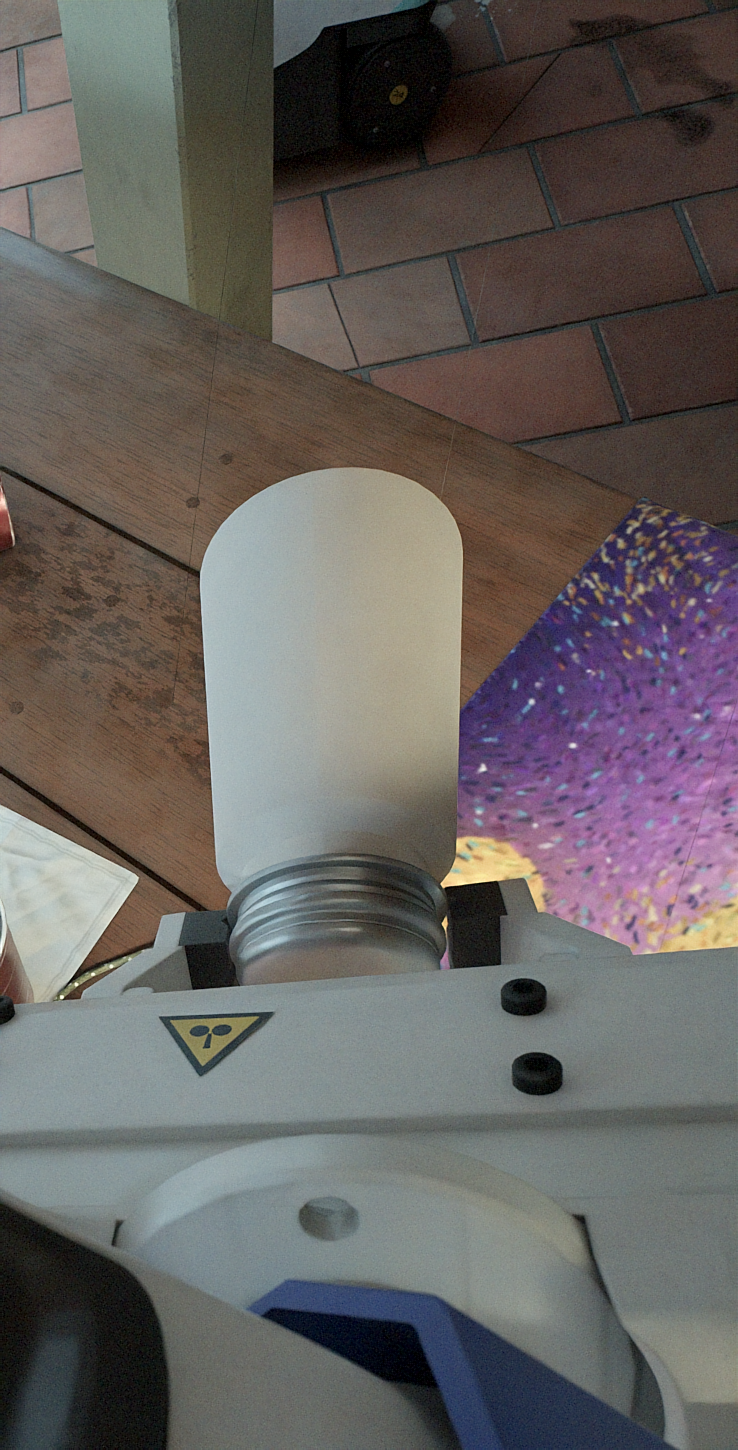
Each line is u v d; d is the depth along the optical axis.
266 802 0.197
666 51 1.923
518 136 1.924
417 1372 0.088
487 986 0.158
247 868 0.205
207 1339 0.069
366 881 0.187
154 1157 0.147
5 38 2.336
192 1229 0.121
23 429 0.839
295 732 0.198
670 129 1.857
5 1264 0.067
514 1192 0.113
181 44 1.233
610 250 1.789
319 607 0.205
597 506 0.710
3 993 0.585
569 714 0.661
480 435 0.750
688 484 1.604
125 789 0.707
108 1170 0.147
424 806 0.192
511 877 0.633
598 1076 0.136
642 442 1.646
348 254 1.907
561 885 0.625
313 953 0.187
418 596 0.207
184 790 0.698
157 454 0.803
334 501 0.213
